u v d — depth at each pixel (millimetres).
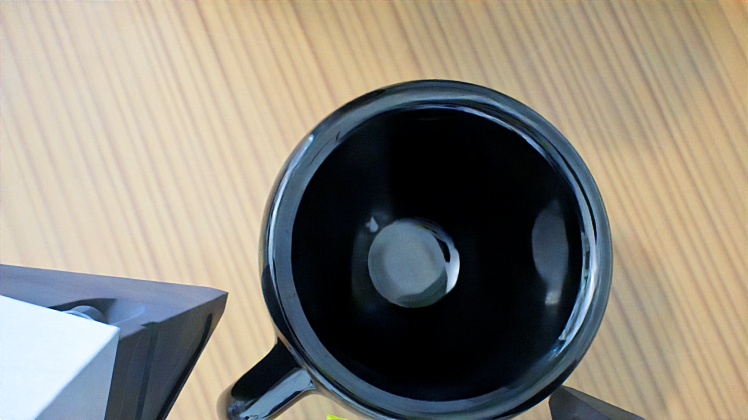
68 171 159
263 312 157
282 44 167
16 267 92
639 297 165
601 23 174
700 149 171
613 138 170
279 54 166
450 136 123
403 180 147
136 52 164
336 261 146
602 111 171
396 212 155
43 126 160
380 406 103
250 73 165
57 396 55
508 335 126
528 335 118
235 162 162
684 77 174
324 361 103
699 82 174
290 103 165
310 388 105
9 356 58
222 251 159
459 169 138
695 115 173
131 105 162
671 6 176
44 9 164
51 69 162
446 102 111
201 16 166
